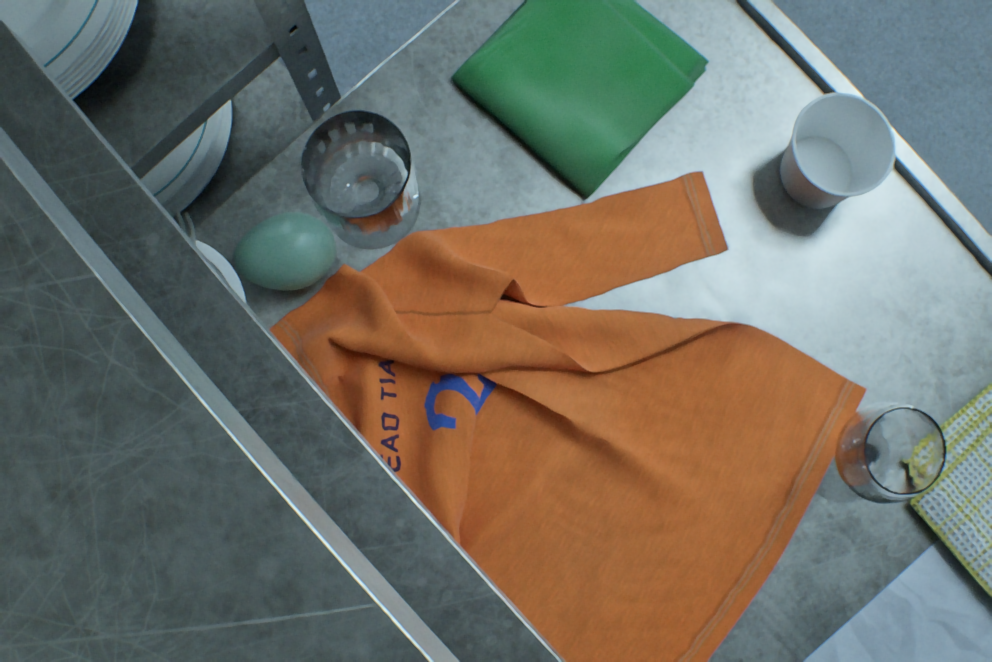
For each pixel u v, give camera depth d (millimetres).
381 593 219
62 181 525
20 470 212
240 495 211
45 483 212
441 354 978
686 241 1016
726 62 1035
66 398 213
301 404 513
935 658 978
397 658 208
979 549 965
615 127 1015
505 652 502
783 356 1004
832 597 985
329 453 511
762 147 1027
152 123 980
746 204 1021
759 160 1026
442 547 507
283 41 986
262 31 988
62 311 215
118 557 210
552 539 989
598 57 1024
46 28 913
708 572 985
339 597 209
